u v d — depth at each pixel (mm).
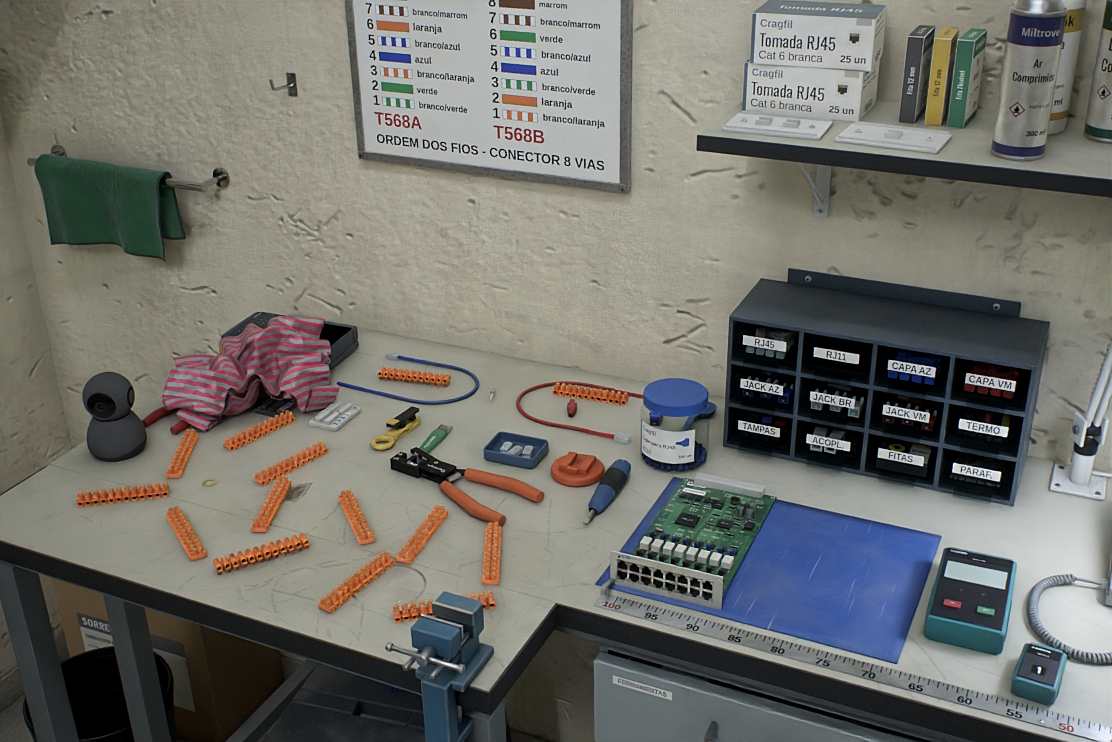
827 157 1450
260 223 2192
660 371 1966
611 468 1702
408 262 2089
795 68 1555
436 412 1903
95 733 2369
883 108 1606
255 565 1551
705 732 1465
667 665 1478
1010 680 1339
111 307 2442
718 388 1934
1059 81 1458
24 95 2308
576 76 1808
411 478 1732
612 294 1946
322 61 1997
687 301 1894
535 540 1591
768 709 1414
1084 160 1393
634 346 1967
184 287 2335
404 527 1622
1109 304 1631
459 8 1843
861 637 1405
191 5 2062
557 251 1956
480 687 1343
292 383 1875
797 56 1547
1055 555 1544
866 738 1371
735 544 1564
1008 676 1345
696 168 1799
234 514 1657
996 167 1374
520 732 2435
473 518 1639
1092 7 1497
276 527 1627
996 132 1404
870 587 1488
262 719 2305
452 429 1855
